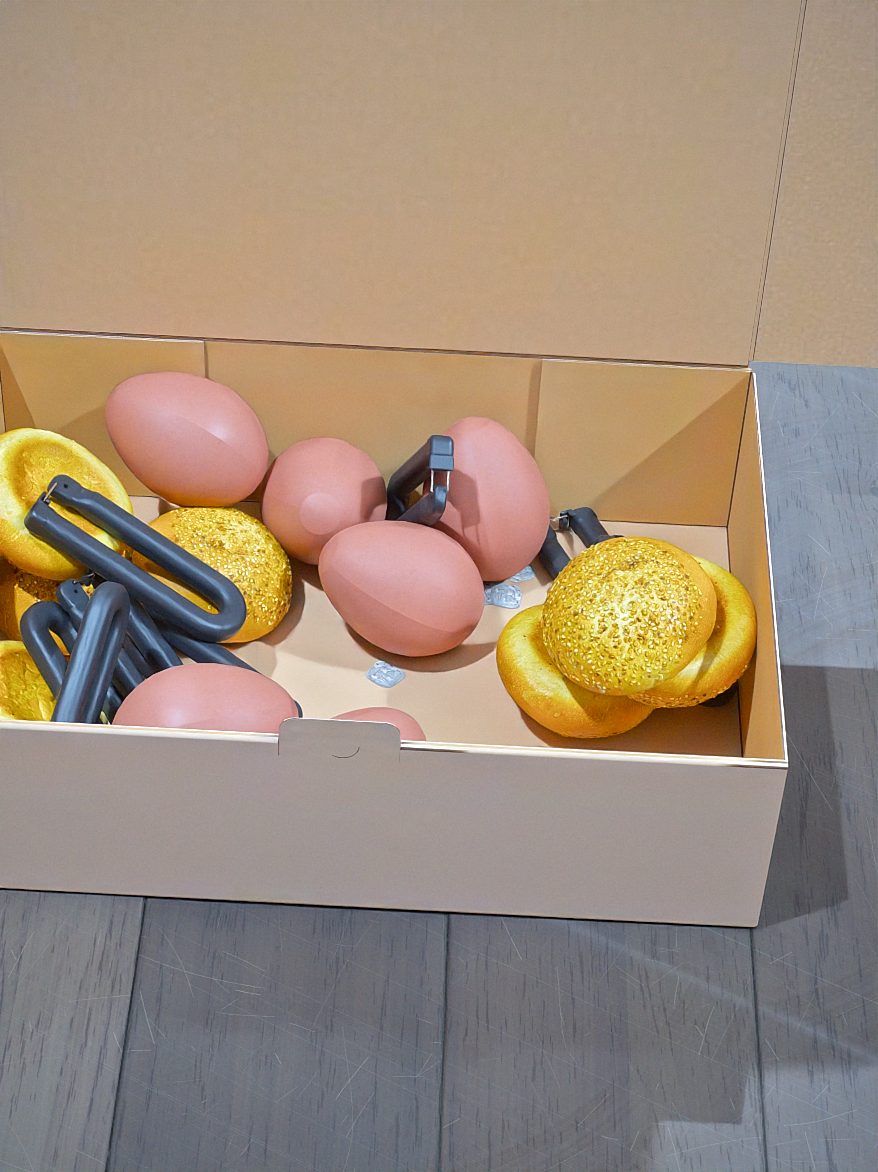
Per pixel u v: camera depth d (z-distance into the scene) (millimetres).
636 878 1066
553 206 1142
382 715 1088
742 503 1208
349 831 1052
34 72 1105
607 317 1182
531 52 1091
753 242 1151
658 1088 1026
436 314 1184
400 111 1112
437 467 1155
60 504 1152
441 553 1163
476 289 1174
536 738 1158
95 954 1063
